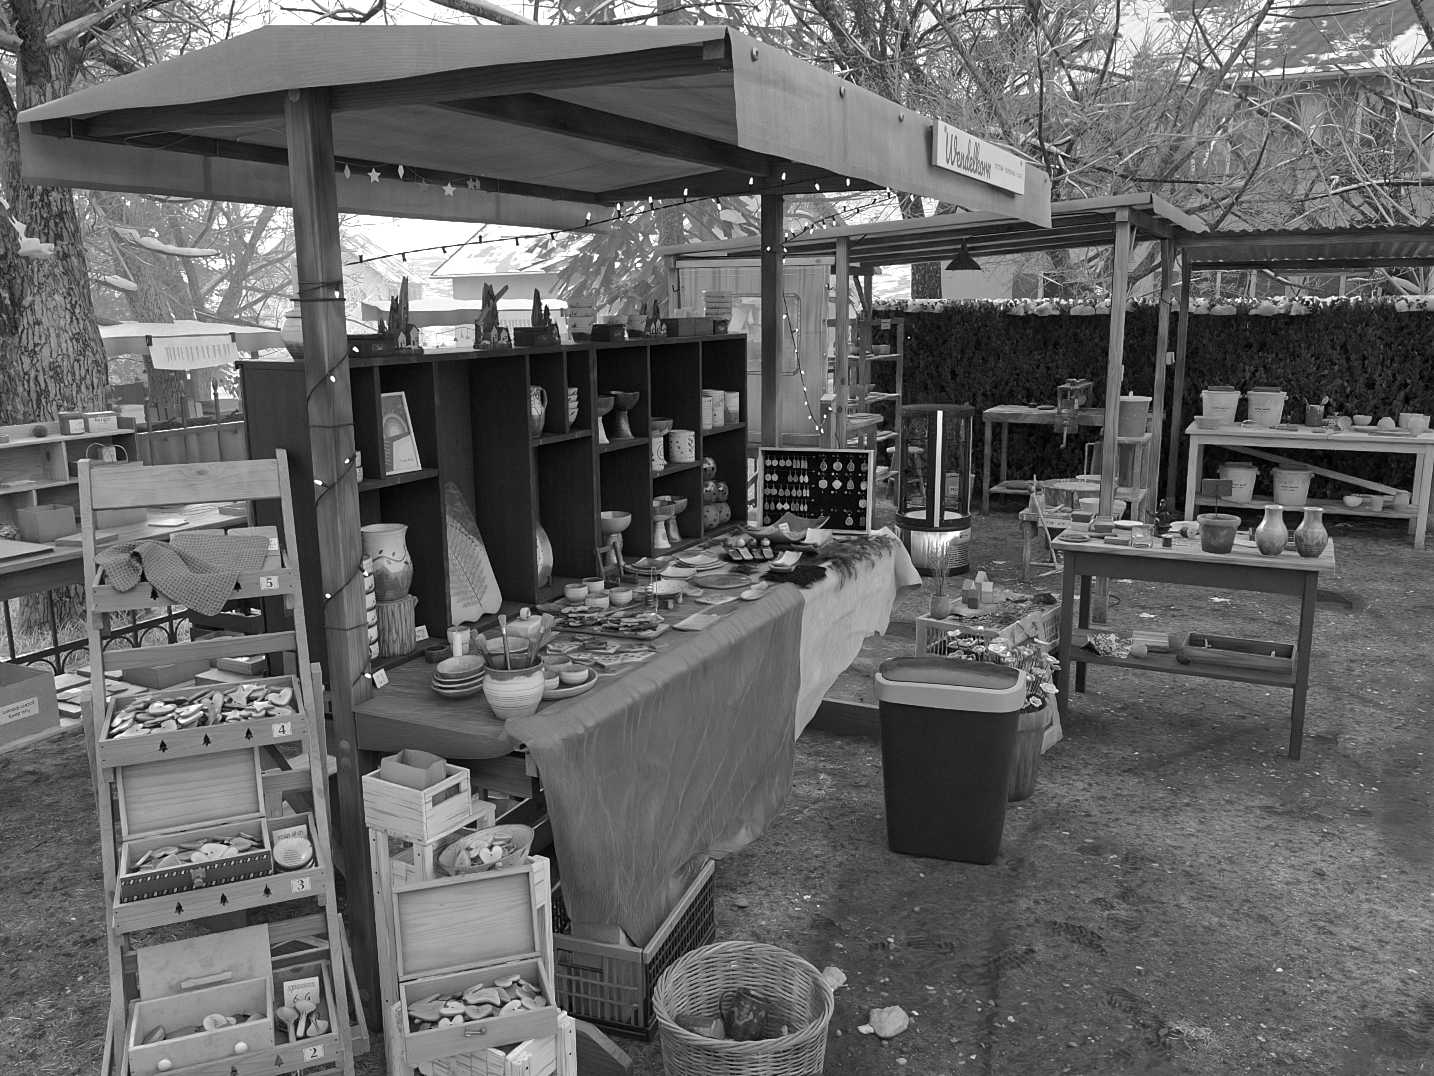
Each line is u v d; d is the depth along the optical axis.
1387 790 4.091
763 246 4.466
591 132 3.283
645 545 3.999
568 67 2.147
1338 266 8.405
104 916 3.309
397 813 2.379
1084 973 2.999
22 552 3.985
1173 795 4.063
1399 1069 2.609
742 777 3.362
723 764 3.236
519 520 3.371
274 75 2.292
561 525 3.712
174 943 2.253
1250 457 9.077
